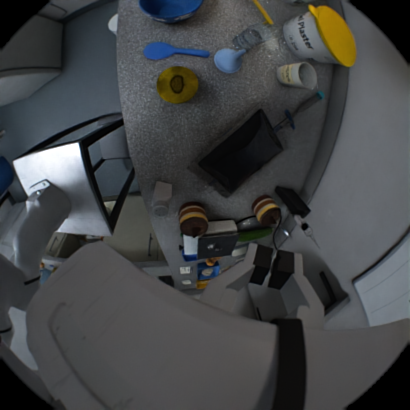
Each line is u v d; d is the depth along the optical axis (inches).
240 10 3.60
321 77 7.50
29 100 16.15
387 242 4.82
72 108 27.94
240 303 38.74
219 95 9.77
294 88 9.05
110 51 19.54
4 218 27.94
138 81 7.95
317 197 15.81
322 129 12.11
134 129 10.71
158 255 32.30
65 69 17.07
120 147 33.87
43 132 28.07
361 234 8.50
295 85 7.36
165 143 12.16
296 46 5.12
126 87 8.04
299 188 18.53
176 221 19.30
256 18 4.08
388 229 4.89
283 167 15.62
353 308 6.87
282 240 24.47
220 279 2.19
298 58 6.58
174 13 3.77
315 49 3.89
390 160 4.15
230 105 10.46
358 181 8.80
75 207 14.52
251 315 35.05
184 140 12.25
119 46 5.22
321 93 8.32
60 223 12.75
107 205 50.11
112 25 9.62
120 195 25.18
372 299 4.57
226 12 3.92
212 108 10.54
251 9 3.32
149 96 9.05
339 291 10.13
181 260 27.31
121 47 5.35
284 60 7.07
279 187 17.08
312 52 4.48
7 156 22.91
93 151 40.74
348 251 10.16
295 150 14.09
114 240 34.85
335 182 12.30
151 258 31.57
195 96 9.66
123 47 5.40
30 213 8.13
